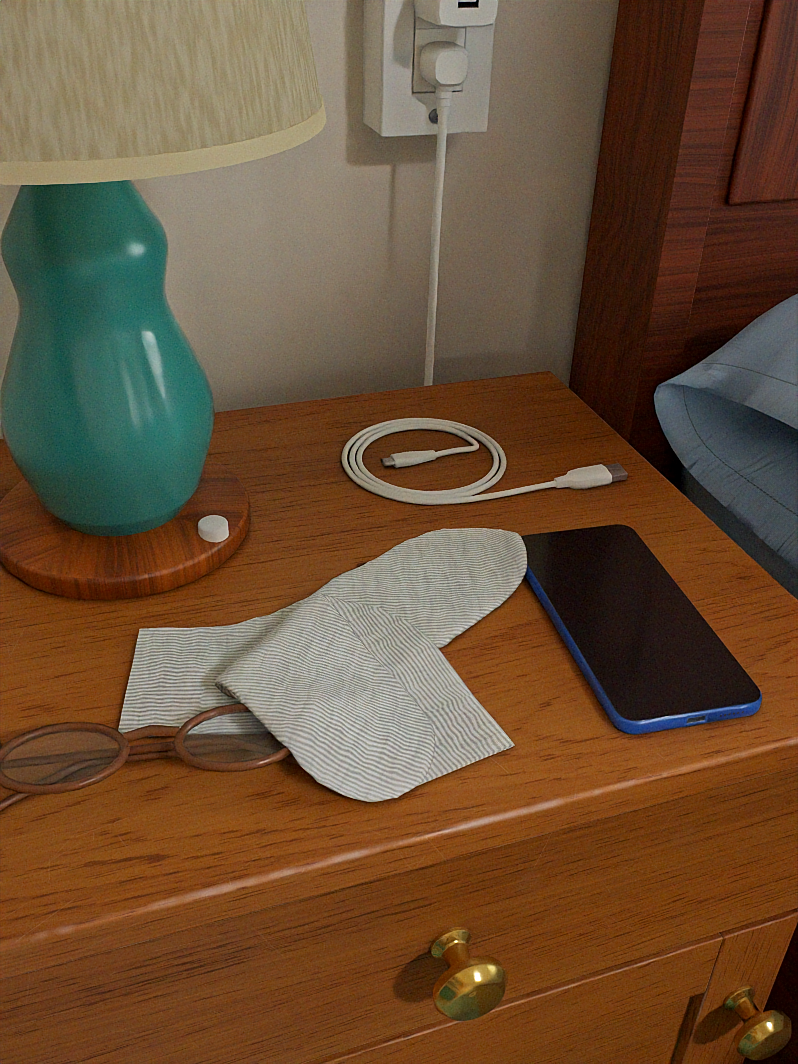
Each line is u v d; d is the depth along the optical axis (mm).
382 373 802
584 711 468
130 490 513
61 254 458
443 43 631
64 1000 397
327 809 416
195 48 373
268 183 694
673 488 636
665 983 554
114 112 364
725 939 549
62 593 523
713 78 638
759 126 740
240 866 391
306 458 654
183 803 416
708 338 836
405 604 524
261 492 618
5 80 351
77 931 369
